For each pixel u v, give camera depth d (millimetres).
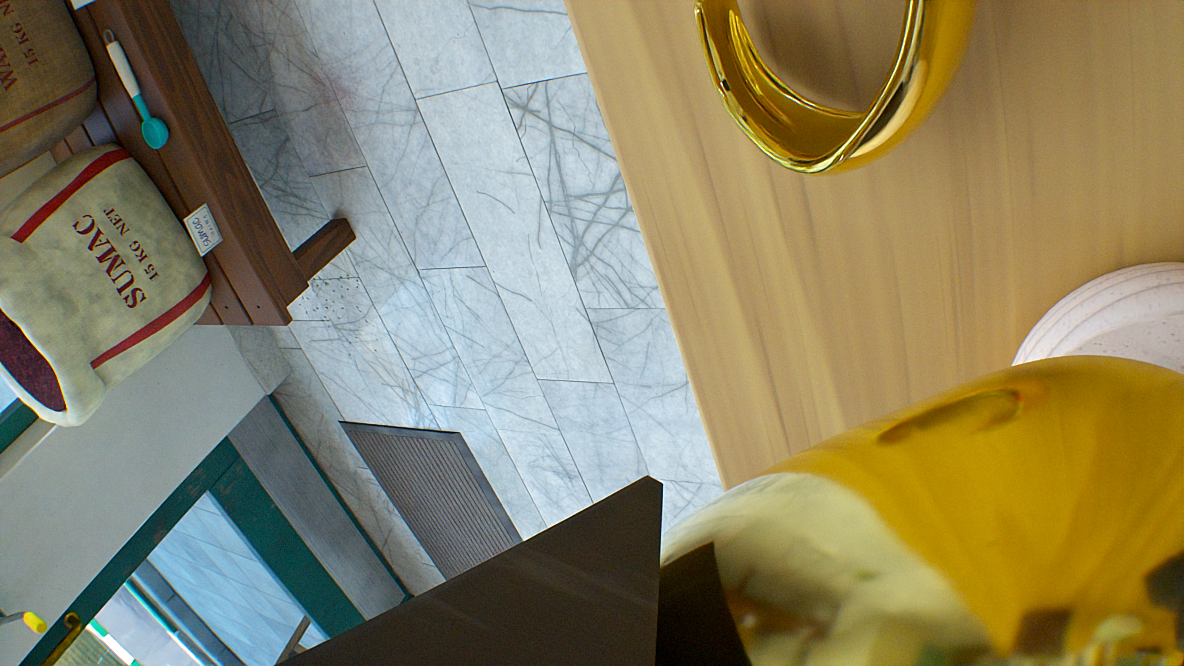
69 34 1099
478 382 1687
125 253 1185
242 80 1435
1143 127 146
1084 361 55
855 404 229
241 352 1882
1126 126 148
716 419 258
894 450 53
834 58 170
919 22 123
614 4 185
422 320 1641
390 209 1477
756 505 57
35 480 1411
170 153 1220
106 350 1178
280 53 1350
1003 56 153
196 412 1776
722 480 276
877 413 228
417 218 1460
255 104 1461
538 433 1707
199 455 1780
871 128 136
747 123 162
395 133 1353
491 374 1650
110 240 1166
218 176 1259
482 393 1705
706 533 59
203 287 1352
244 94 1457
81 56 1125
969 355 202
